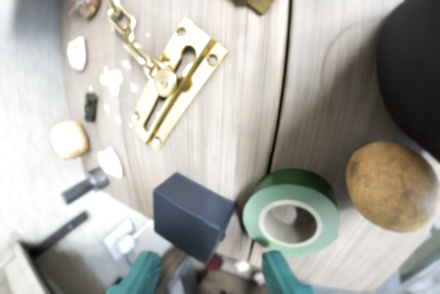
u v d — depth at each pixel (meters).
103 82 0.158
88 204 0.303
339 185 0.102
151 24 0.114
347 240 0.112
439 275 0.095
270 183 0.105
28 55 0.151
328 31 0.075
